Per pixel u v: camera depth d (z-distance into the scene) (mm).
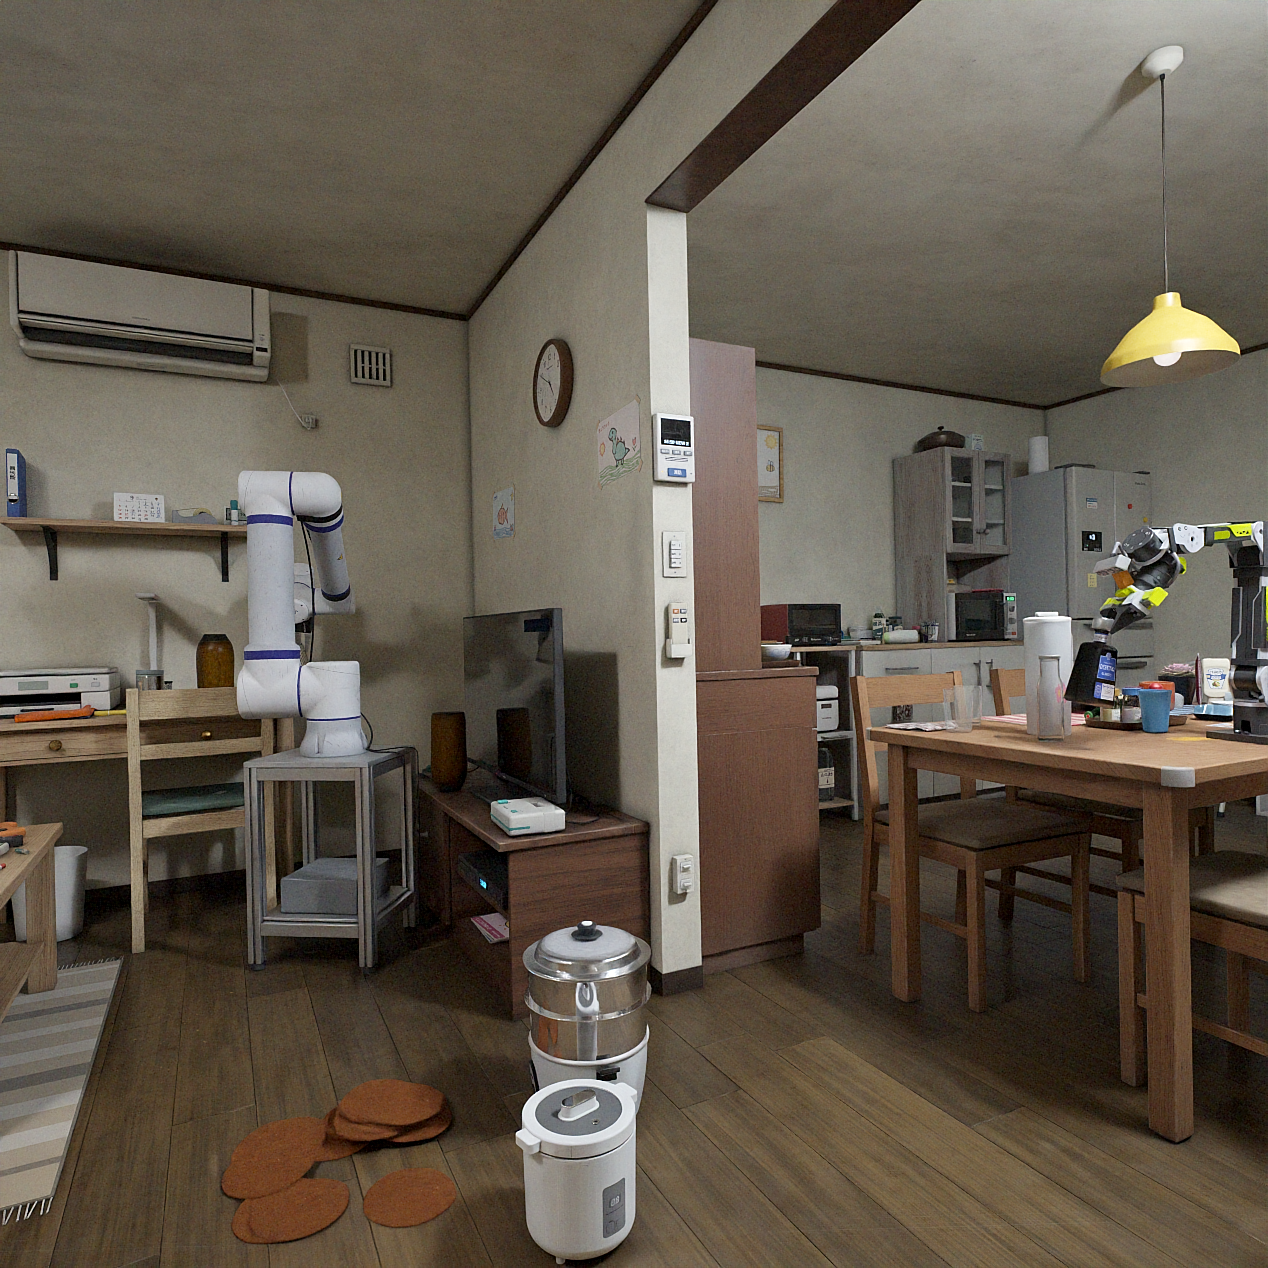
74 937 2711
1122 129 2398
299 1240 1317
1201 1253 1251
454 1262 1264
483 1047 1926
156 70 2067
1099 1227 1309
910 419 4882
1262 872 1709
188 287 2968
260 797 2422
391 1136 1561
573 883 2128
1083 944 2203
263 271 3199
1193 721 2155
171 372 3164
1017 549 4748
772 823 2399
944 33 1996
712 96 1875
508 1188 1431
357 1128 1557
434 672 3611
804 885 2450
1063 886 3024
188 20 1903
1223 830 3788
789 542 4479
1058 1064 1798
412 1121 1560
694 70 1942
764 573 4404
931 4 1902
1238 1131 1548
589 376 2516
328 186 2611
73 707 2717
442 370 3633
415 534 3577
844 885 3091
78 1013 2136
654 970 2211
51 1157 1536
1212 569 4526
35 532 2969
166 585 3153
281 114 2249
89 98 2167
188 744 2637
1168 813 1510
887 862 3383
